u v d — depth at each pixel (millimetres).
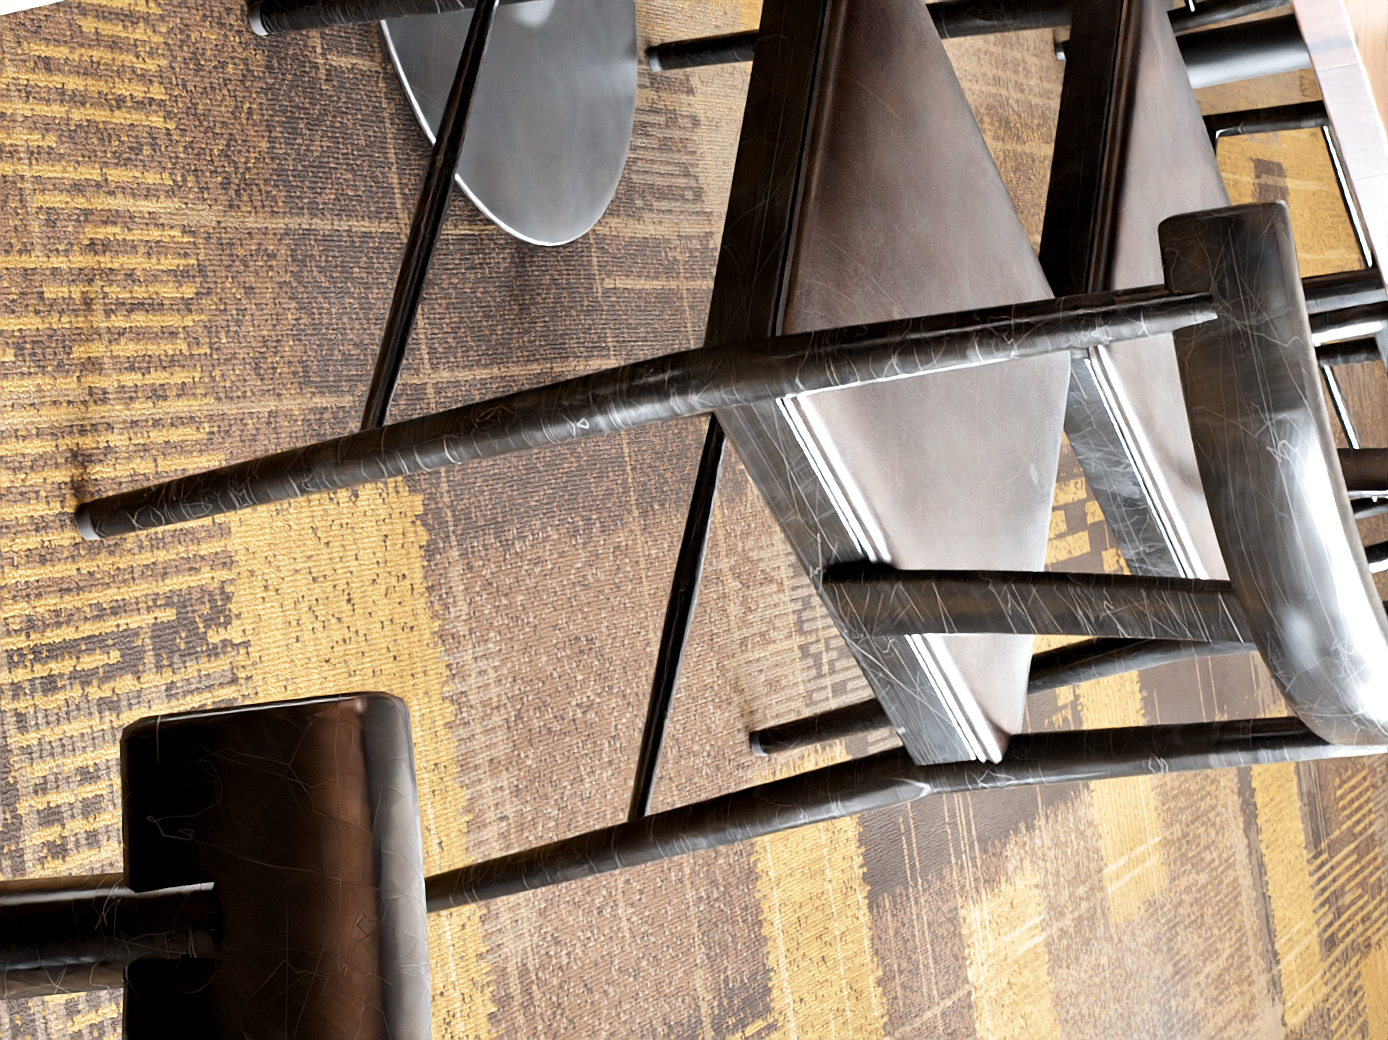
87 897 730
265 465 1882
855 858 3063
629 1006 2556
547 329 2572
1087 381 2430
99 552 1943
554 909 2454
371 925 704
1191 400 1708
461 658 2363
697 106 2930
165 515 1902
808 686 3006
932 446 1965
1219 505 1735
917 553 1922
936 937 3248
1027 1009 3491
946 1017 3246
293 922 711
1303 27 1937
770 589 2948
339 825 709
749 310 1825
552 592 2520
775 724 2918
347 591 2218
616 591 2632
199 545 2048
